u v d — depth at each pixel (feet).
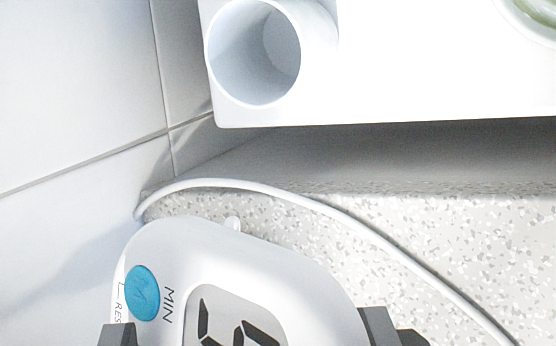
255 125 1.550
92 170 1.565
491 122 1.880
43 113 1.467
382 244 1.368
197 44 1.960
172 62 1.856
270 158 1.840
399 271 1.374
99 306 1.533
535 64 1.258
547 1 1.211
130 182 1.664
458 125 1.901
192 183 1.572
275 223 1.500
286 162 1.773
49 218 1.447
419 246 1.351
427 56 1.350
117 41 1.685
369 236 1.380
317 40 1.321
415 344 0.515
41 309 1.402
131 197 1.660
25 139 1.420
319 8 1.413
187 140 1.870
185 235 0.552
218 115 1.588
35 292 1.395
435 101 1.349
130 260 0.588
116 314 0.597
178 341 0.547
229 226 0.611
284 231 1.490
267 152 1.913
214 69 1.364
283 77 1.473
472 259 1.304
